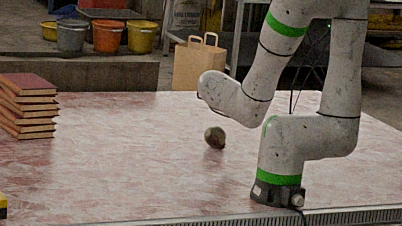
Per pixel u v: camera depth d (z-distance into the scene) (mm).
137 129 3670
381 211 3169
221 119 3922
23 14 10261
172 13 9053
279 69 3122
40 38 9283
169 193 3074
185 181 3194
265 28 3051
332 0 2985
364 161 3610
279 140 3020
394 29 10593
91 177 3131
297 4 2953
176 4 9367
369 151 3735
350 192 3271
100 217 2829
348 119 3096
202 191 3124
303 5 2956
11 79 3454
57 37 8890
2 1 10805
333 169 3481
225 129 3797
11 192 2934
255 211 3010
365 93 8660
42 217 2781
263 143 3059
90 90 4143
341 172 3459
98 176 3147
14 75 3509
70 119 3695
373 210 3151
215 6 10211
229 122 3894
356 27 3053
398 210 3197
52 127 3457
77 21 9019
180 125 3781
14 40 9084
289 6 2963
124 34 9386
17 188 2970
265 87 3156
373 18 10918
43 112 3419
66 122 3654
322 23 8958
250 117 3222
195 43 8128
